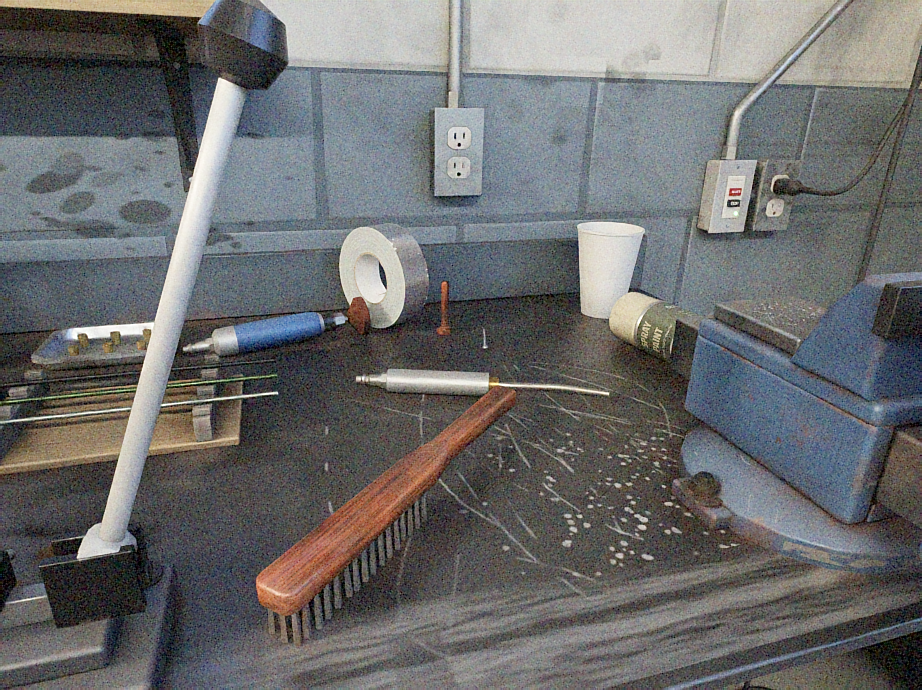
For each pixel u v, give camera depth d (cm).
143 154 75.8
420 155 85.7
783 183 98.3
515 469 49.9
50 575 28.5
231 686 30.9
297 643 33.0
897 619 35.8
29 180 73.3
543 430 56.1
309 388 63.5
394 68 80.8
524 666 32.3
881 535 39.3
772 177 99.6
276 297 84.5
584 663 32.5
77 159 74.0
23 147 72.0
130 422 27.9
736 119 95.7
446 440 45.7
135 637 30.9
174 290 26.2
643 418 58.6
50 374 65.7
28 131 71.6
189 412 56.5
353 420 57.2
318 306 86.7
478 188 85.9
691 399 52.5
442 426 56.5
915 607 36.7
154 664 29.7
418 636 34.0
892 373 36.0
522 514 44.4
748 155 101.3
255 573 38.3
